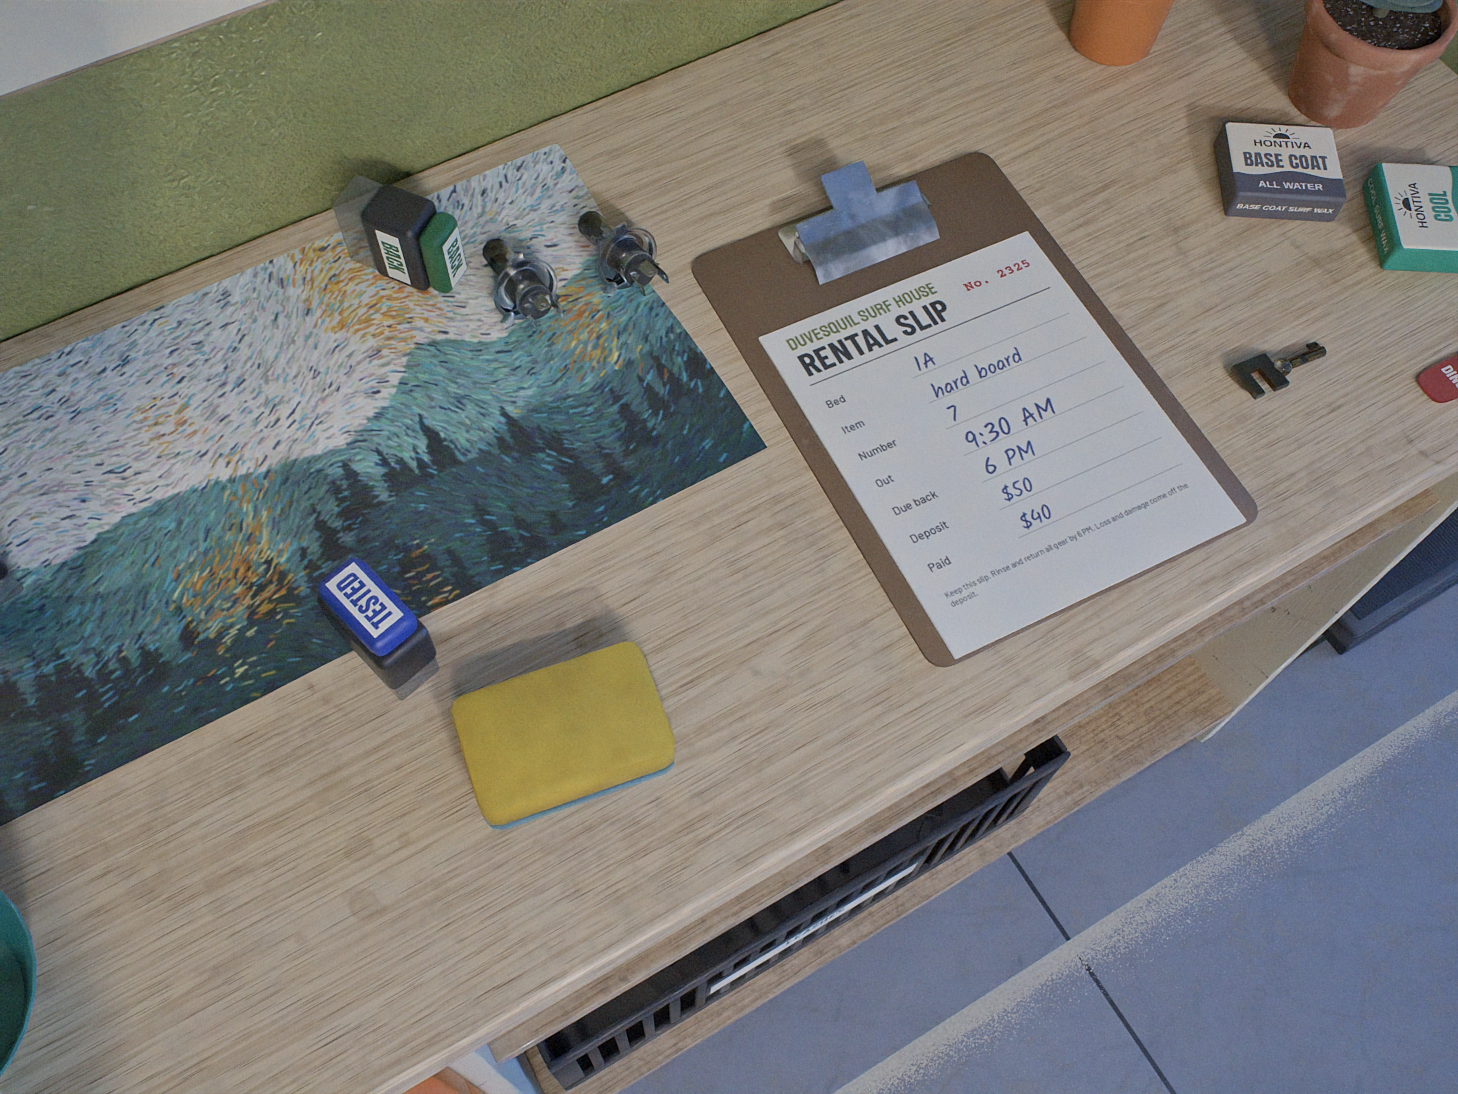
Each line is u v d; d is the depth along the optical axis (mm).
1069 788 1519
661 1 894
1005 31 971
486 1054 867
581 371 826
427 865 686
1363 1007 1531
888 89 942
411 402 813
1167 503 787
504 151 908
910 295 853
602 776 676
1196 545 777
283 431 802
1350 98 902
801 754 717
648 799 704
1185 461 801
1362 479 804
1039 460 799
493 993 658
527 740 682
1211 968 1547
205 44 742
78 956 661
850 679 737
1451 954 1561
